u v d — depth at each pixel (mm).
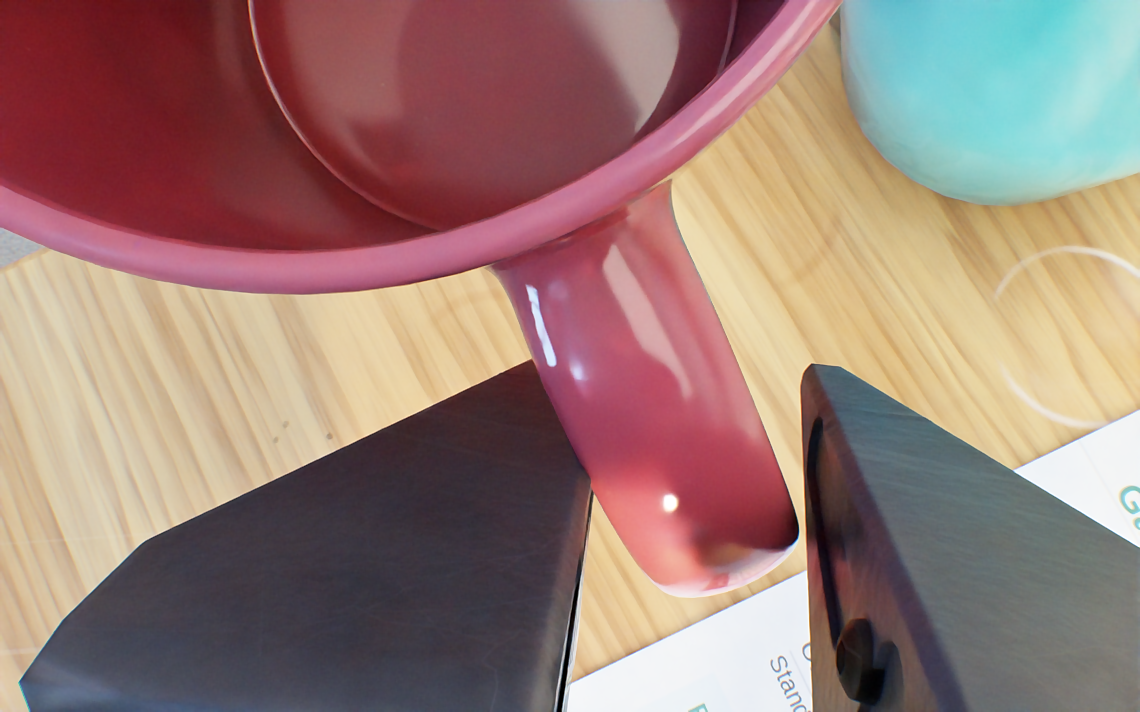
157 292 322
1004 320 324
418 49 148
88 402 312
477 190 150
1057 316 325
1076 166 271
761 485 76
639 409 71
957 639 57
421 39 148
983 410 316
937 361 320
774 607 298
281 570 57
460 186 150
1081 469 310
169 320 320
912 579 63
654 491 74
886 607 64
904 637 60
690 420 72
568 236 66
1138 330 324
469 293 324
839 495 81
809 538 91
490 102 149
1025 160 273
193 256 59
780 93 345
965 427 314
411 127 150
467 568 59
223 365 316
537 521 65
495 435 78
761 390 317
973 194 317
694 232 331
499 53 148
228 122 124
